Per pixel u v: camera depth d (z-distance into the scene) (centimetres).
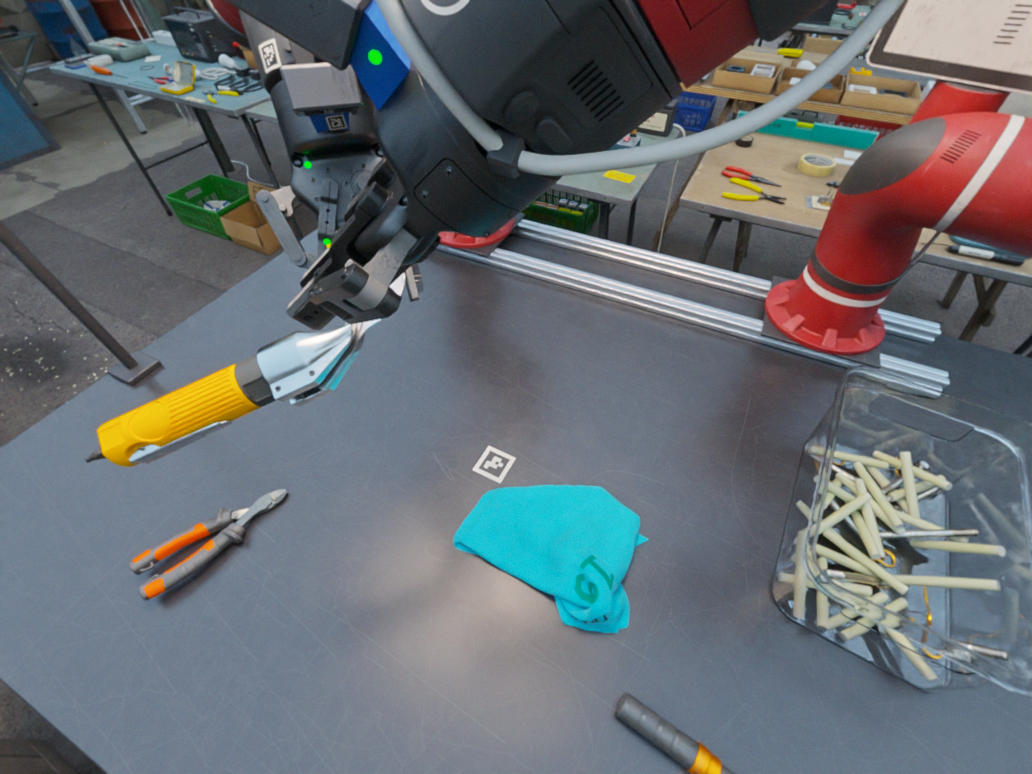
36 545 62.1
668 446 72.5
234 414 36.3
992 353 86.1
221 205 262.5
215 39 204.1
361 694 51.1
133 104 325.7
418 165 17.9
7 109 292.2
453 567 60.2
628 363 84.3
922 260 103.2
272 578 59.3
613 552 58.9
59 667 52.8
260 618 56.2
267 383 35.7
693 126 338.9
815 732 48.9
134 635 55.0
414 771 46.8
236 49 208.2
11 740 98.8
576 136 16.6
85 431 74.4
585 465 70.3
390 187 22.3
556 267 98.9
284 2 15.0
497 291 98.2
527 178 18.3
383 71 17.2
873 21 15.1
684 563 60.6
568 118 15.9
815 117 317.1
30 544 62.2
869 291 74.2
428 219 19.3
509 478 68.8
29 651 53.9
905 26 56.6
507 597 57.8
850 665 53.0
